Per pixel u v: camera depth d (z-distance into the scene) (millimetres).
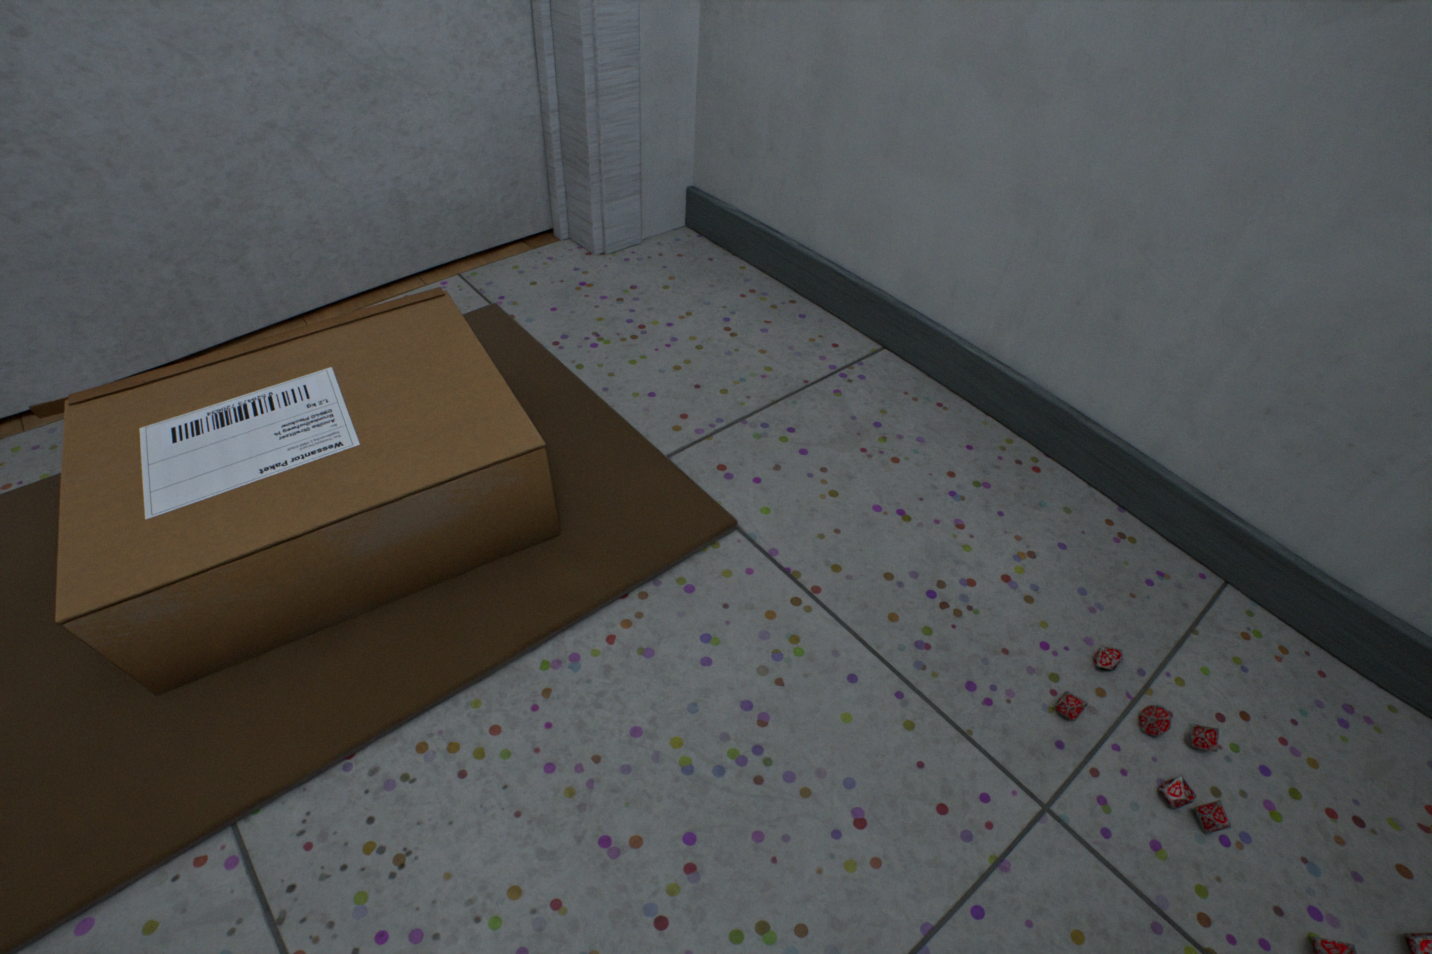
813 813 419
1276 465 490
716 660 488
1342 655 501
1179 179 452
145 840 369
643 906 377
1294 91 383
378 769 420
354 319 550
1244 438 501
